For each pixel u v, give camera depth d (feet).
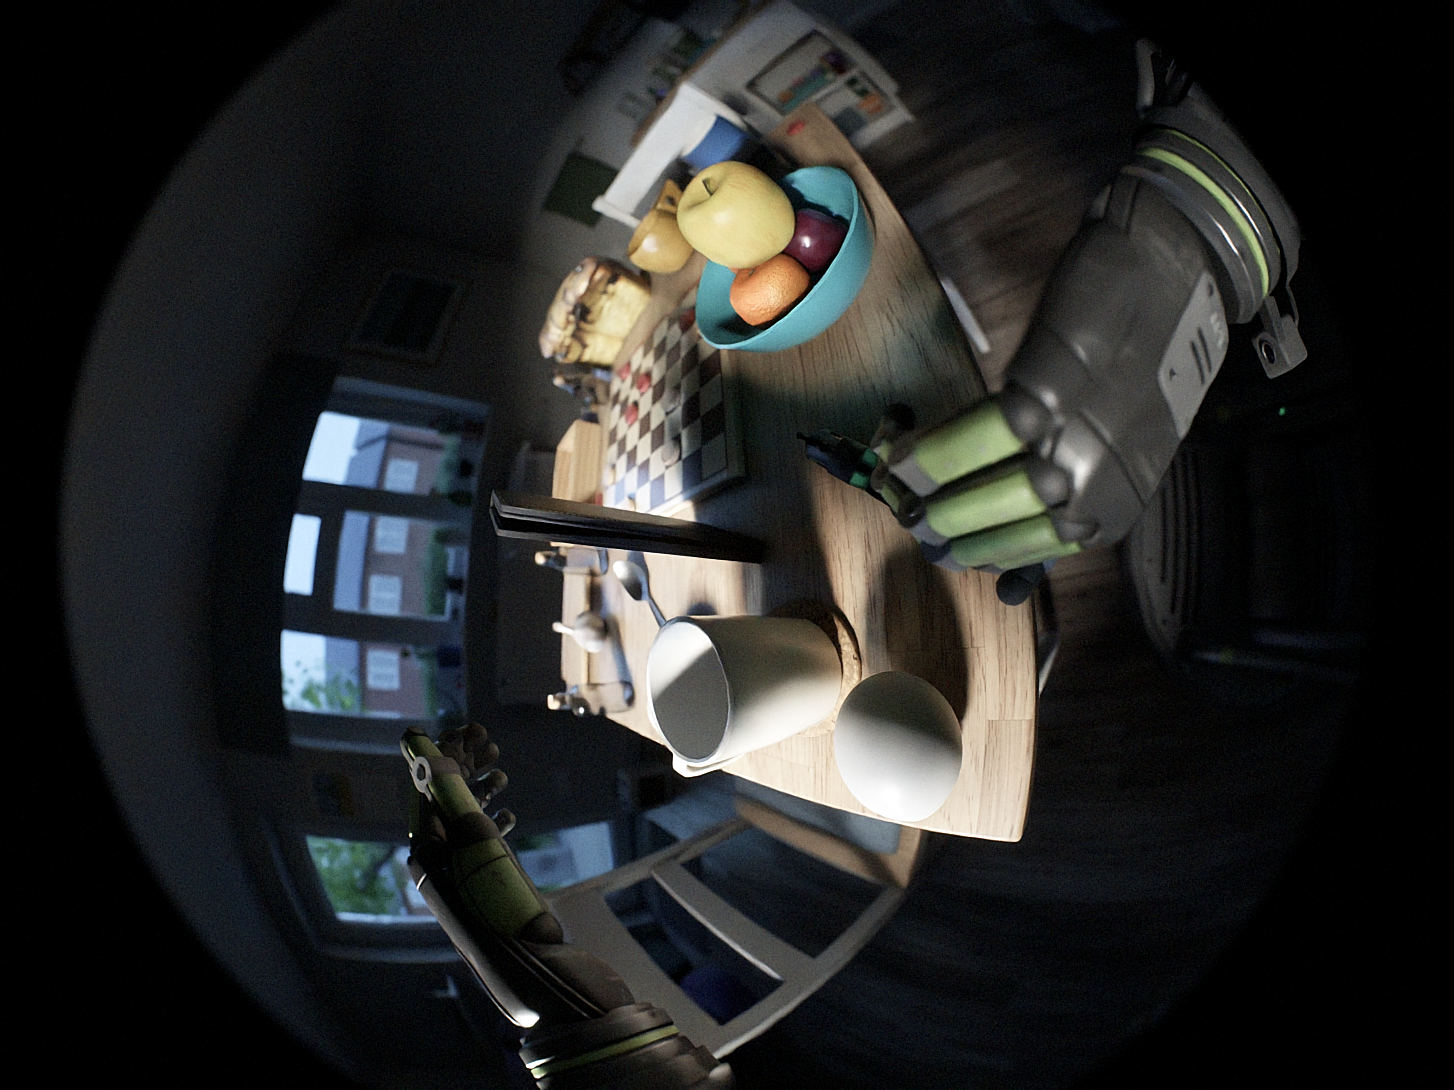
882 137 3.204
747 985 3.209
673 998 0.761
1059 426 0.211
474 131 3.166
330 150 1.699
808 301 0.665
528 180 4.510
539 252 6.252
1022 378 0.207
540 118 3.336
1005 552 0.331
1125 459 0.191
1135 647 1.481
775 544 0.947
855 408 0.796
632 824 6.151
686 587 1.232
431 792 0.356
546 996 0.178
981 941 1.538
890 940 2.162
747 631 0.638
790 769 0.805
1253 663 0.422
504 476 5.774
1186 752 0.948
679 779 5.153
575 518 0.677
